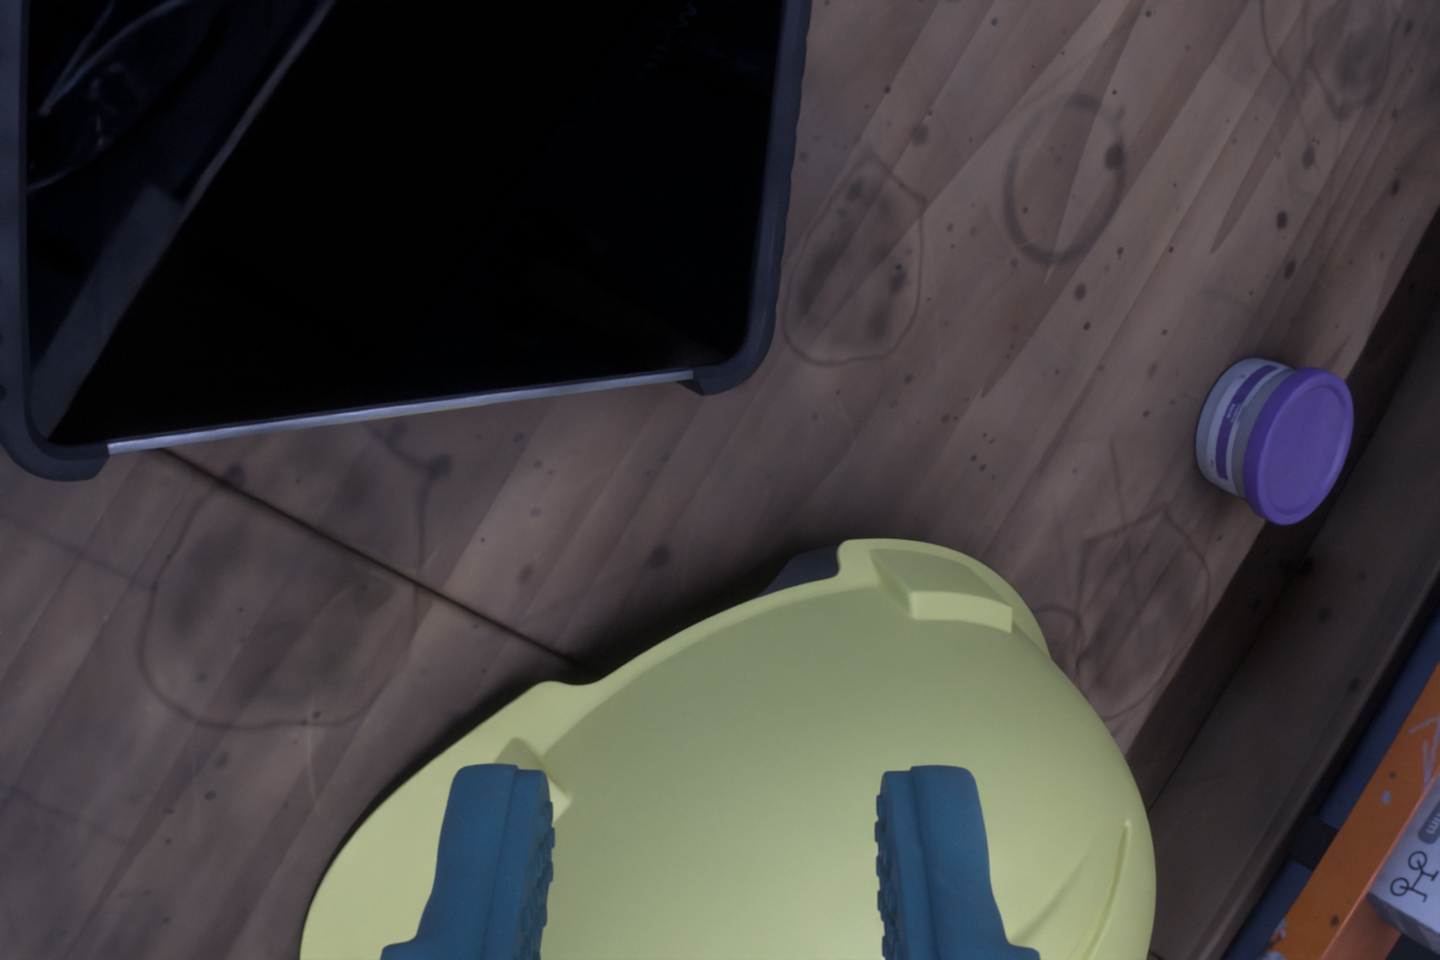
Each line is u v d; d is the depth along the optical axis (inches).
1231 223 25.33
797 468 21.63
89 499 16.04
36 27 12.82
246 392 15.32
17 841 16.73
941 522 23.64
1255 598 29.56
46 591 16.07
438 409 16.58
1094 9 21.94
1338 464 26.78
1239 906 27.87
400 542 18.47
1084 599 26.34
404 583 18.73
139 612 16.80
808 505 21.98
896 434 22.49
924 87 20.65
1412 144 27.86
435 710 19.56
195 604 17.18
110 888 17.65
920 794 7.53
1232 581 28.86
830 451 21.87
